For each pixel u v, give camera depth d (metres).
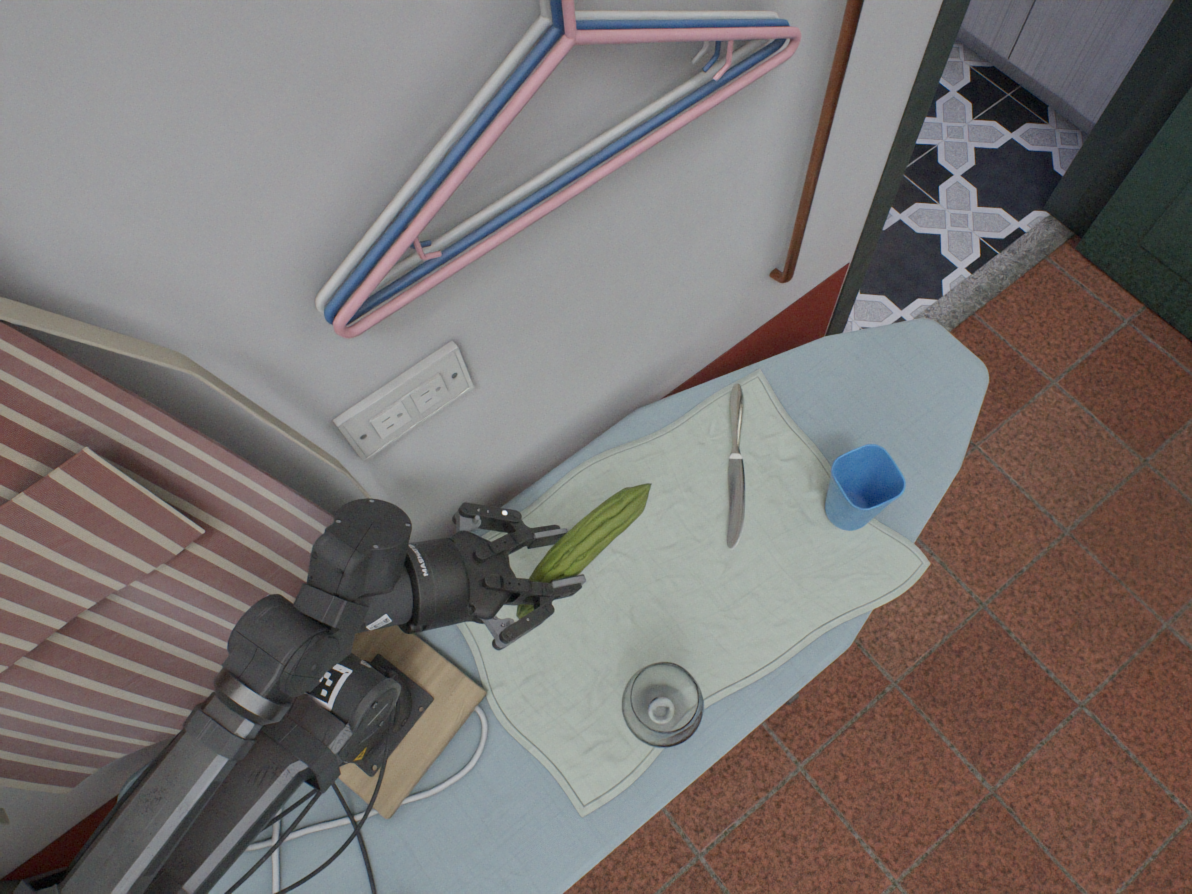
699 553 0.950
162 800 0.594
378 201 0.550
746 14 0.622
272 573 0.742
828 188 0.969
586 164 0.614
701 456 0.996
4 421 0.454
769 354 1.259
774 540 0.952
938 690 1.730
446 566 0.716
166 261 0.482
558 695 0.896
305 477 0.729
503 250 0.672
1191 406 1.951
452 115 0.537
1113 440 1.927
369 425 0.718
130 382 0.530
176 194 0.455
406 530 0.666
